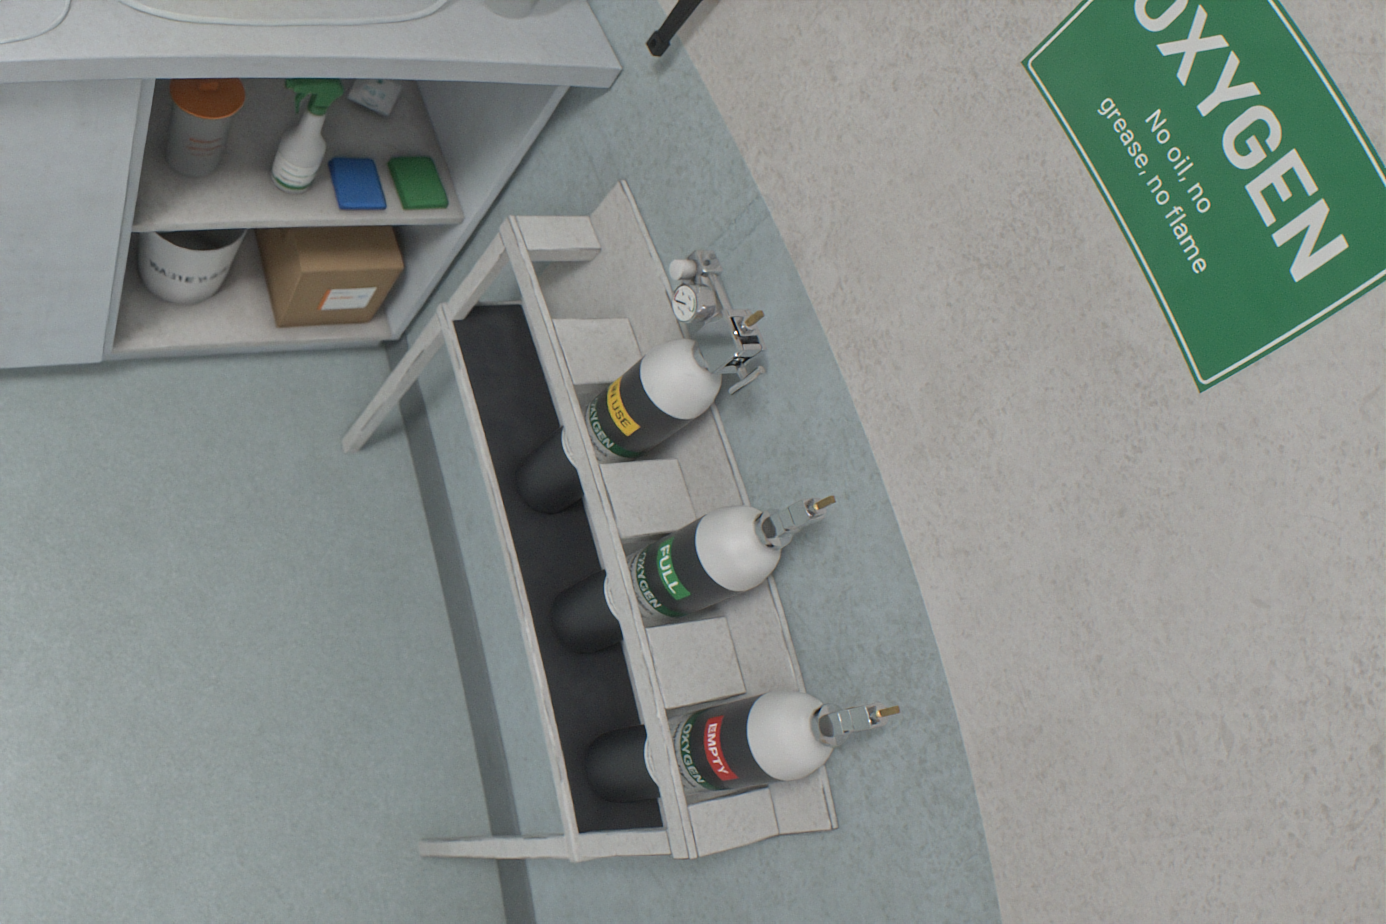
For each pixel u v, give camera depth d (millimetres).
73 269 1476
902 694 730
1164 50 424
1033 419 588
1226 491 420
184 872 1519
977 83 600
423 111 1572
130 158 1240
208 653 1670
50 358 1743
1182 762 445
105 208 1337
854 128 745
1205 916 404
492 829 1554
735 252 933
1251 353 393
